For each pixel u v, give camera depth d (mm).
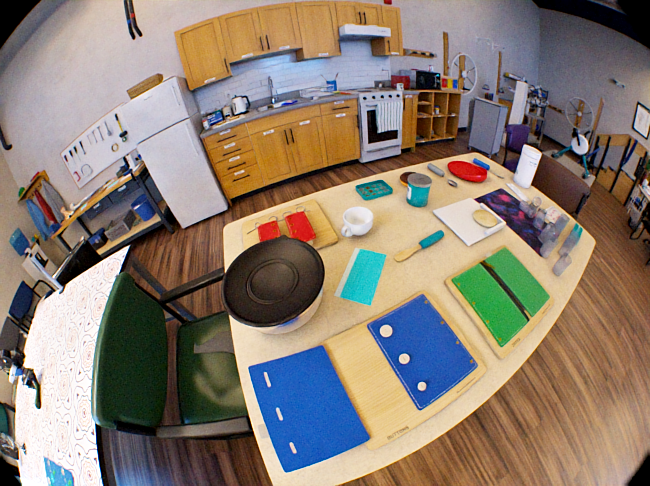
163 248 2026
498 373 332
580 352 674
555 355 761
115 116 1388
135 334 526
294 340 477
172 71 1469
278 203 2235
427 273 552
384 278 563
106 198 1527
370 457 279
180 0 880
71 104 940
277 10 1251
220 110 1952
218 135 1778
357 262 608
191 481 583
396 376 377
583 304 877
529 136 2883
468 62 2407
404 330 440
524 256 523
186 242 2024
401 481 587
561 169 762
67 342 421
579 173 923
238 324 519
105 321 426
